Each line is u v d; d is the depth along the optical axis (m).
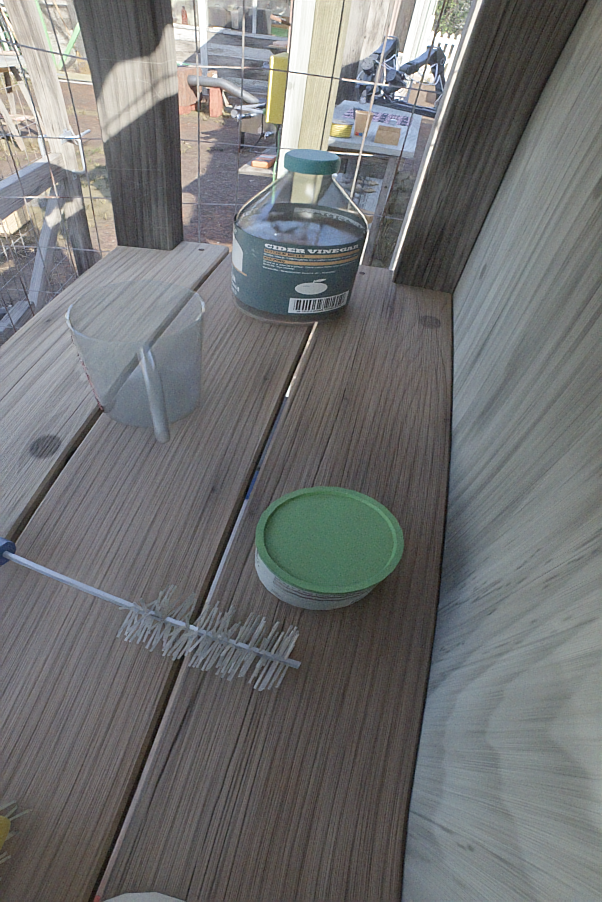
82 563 0.272
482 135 0.359
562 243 0.230
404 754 0.218
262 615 0.263
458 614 0.242
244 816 0.193
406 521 0.313
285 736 0.220
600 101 0.216
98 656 0.238
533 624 0.165
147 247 0.523
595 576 0.139
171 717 0.221
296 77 1.264
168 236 0.506
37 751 0.202
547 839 0.113
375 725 0.227
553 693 0.136
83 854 0.178
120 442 0.334
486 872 0.133
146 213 0.483
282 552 0.245
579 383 0.185
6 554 0.253
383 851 0.188
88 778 0.197
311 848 0.187
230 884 0.176
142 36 0.335
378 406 0.380
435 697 0.228
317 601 0.249
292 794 0.201
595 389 0.171
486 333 0.344
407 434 0.364
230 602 0.267
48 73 1.126
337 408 0.375
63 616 0.250
